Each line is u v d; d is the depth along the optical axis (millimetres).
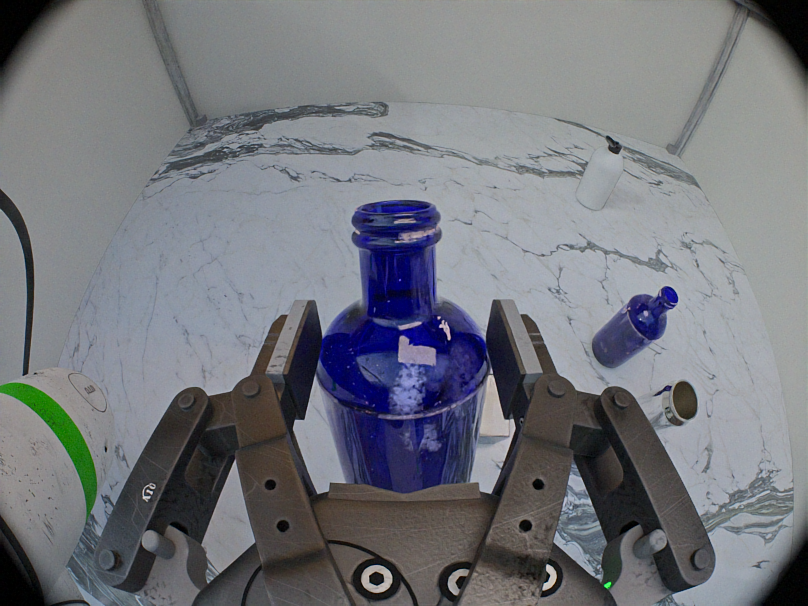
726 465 354
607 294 529
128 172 641
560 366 468
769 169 424
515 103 811
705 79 544
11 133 251
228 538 344
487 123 791
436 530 53
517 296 529
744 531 279
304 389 101
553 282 542
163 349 484
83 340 488
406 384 102
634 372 457
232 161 733
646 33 509
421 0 573
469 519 55
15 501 58
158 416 426
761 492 307
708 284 541
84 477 132
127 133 597
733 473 343
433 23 628
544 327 501
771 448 345
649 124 755
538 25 588
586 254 573
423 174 676
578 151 745
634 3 448
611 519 63
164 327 505
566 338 490
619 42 563
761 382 419
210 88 773
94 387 213
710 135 624
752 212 514
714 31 401
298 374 95
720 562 264
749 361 446
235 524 356
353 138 752
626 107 731
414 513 56
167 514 53
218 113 859
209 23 581
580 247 581
